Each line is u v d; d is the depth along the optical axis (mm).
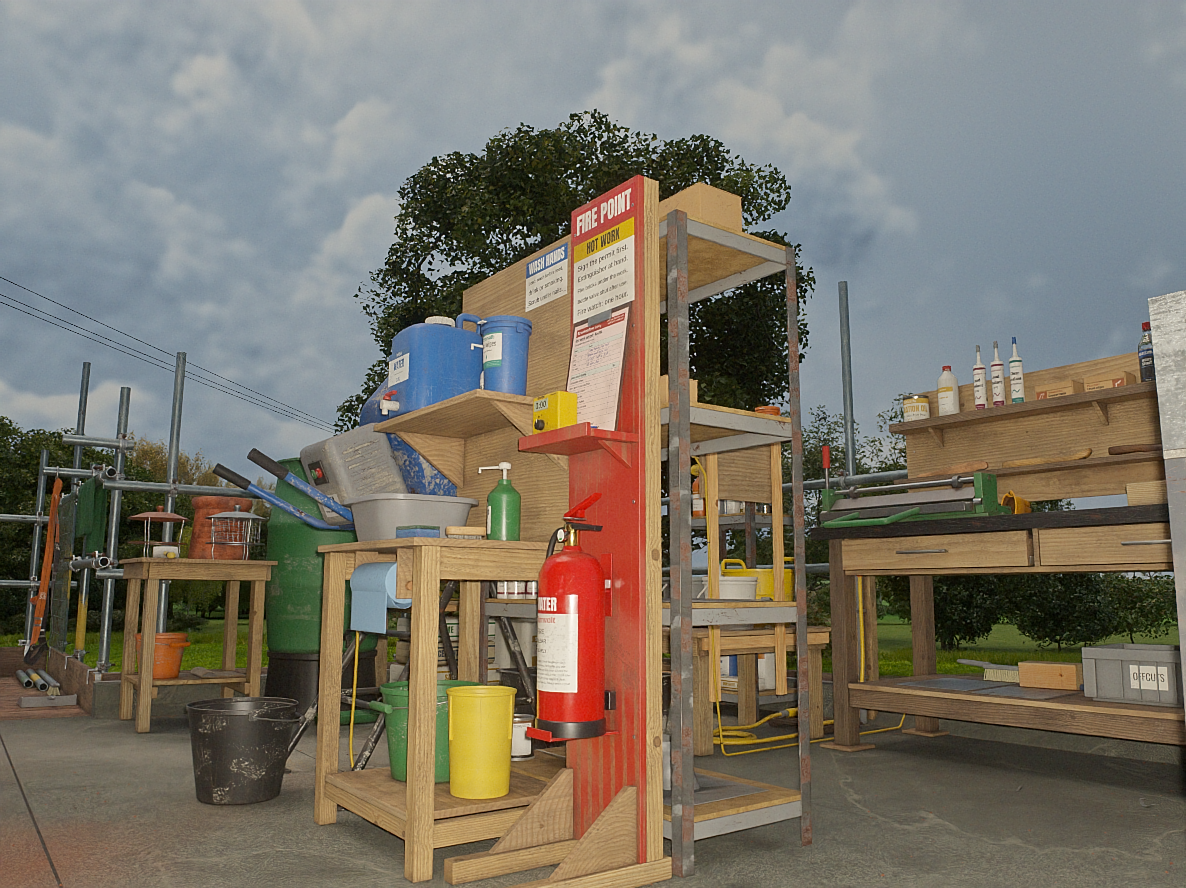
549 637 1889
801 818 2168
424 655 1924
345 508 2706
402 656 4661
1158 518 2550
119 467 4442
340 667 2368
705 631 3385
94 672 4190
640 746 1878
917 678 3606
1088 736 3314
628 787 1862
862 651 3995
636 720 1895
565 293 2323
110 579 4354
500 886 1833
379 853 2053
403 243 31463
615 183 33771
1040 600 45475
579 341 2186
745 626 3497
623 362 2015
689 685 1966
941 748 3419
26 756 3069
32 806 2399
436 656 1940
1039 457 3515
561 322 2325
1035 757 3205
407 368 2417
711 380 29469
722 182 32979
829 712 4256
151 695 3680
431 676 1927
